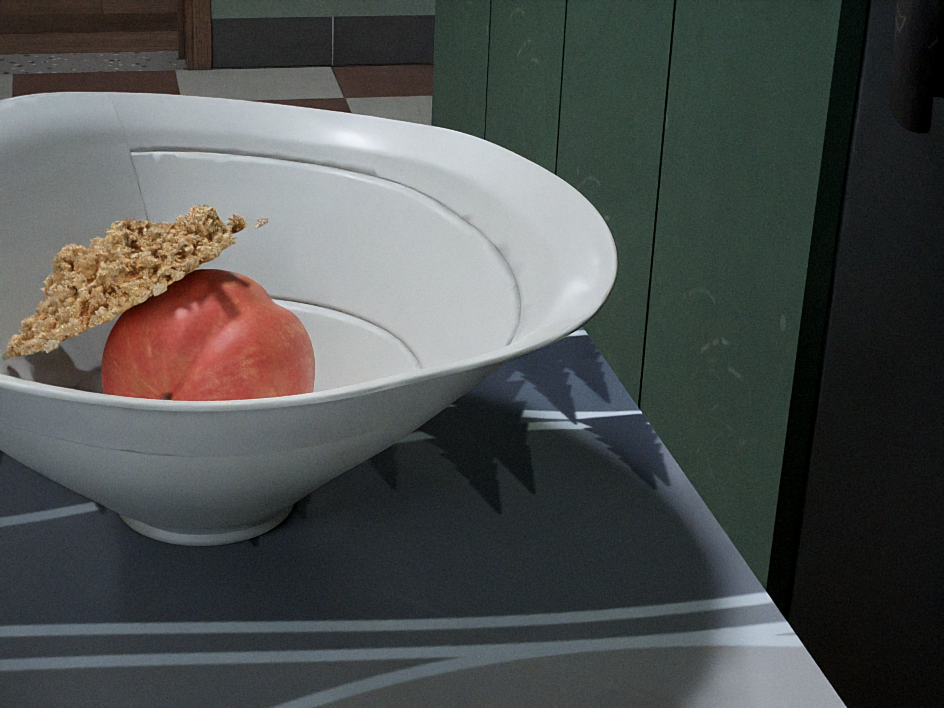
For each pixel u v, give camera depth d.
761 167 1.233
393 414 0.658
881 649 1.306
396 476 0.805
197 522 0.724
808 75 1.147
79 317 0.728
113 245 0.746
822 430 1.217
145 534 0.753
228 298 0.735
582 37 1.645
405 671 0.681
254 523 0.752
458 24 2.162
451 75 2.217
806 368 1.197
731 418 1.317
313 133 0.860
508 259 0.778
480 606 0.720
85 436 0.633
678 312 1.421
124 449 0.638
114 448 0.638
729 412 1.320
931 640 1.312
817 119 1.137
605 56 1.578
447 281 0.796
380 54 3.753
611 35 1.557
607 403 0.872
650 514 0.786
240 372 0.721
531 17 1.821
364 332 0.809
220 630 0.699
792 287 1.191
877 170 1.142
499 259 0.782
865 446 1.229
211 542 0.748
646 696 0.674
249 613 0.709
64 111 0.838
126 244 0.745
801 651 0.702
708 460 1.370
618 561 0.752
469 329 0.764
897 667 1.316
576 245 0.750
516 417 0.857
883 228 1.161
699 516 0.786
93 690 0.663
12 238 0.804
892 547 1.269
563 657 0.693
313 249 0.836
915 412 1.225
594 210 0.767
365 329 0.809
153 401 0.589
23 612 0.704
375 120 0.861
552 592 0.731
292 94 3.583
